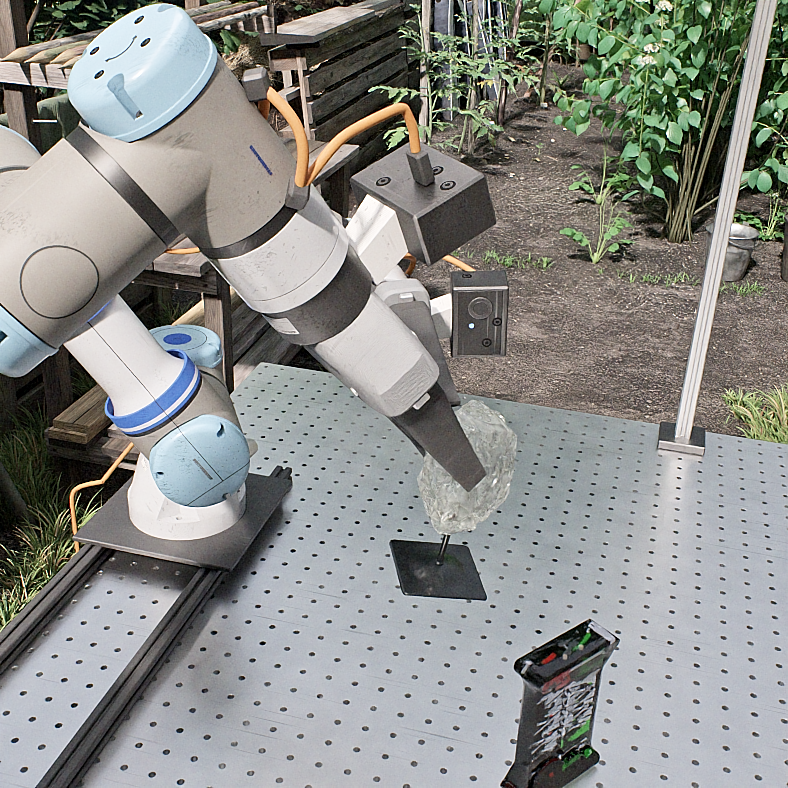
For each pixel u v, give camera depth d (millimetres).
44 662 959
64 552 2320
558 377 3434
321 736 889
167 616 991
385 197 529
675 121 4556
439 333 843
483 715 918
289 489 1238
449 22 6789
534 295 4100
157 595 1051
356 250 531
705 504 1243
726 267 4287
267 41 4572
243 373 2780
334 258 498
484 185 522
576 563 1127
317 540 1146
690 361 1318
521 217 5031
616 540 1168
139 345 895
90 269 431
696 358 1319
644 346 3689
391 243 533
